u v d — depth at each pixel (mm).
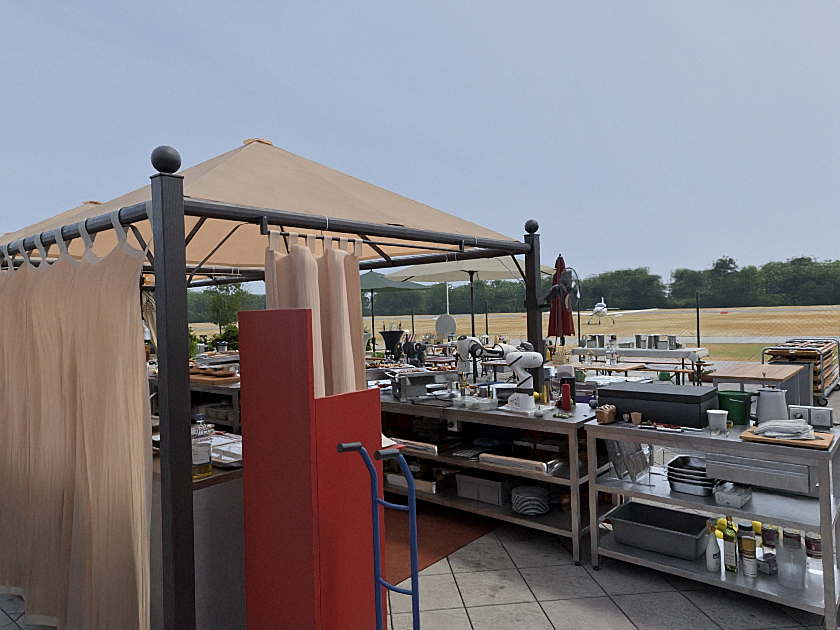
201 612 2524
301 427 2041
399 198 4366
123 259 2516
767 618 2949
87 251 2795
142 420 2356
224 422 5938
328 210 3200
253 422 2233
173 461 2260
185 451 2298
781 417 3164
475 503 4146
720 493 3085
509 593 3248
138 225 4672
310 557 2023
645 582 3338
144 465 2354
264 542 2200
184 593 2286
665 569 3232
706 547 3409
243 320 2262
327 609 2053
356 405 2179
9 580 3377
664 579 3370
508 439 4662
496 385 4527
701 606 3070
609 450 3582
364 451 2043
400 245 3241
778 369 6600
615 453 3622
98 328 2558
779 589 2952
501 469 3899
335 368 2788
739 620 2934
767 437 2920
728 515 3020
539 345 4493
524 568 3548
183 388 2296
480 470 4525
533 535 4049
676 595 3186
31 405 3081
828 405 8658
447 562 3662
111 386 2550
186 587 2293
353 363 2908
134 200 3400
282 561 2129
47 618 3014
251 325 2228
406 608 3120
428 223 3962
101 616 2547
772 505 3061
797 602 2840
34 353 3091
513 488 4193
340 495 2109
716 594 3192
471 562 3652
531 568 3546
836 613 2770
